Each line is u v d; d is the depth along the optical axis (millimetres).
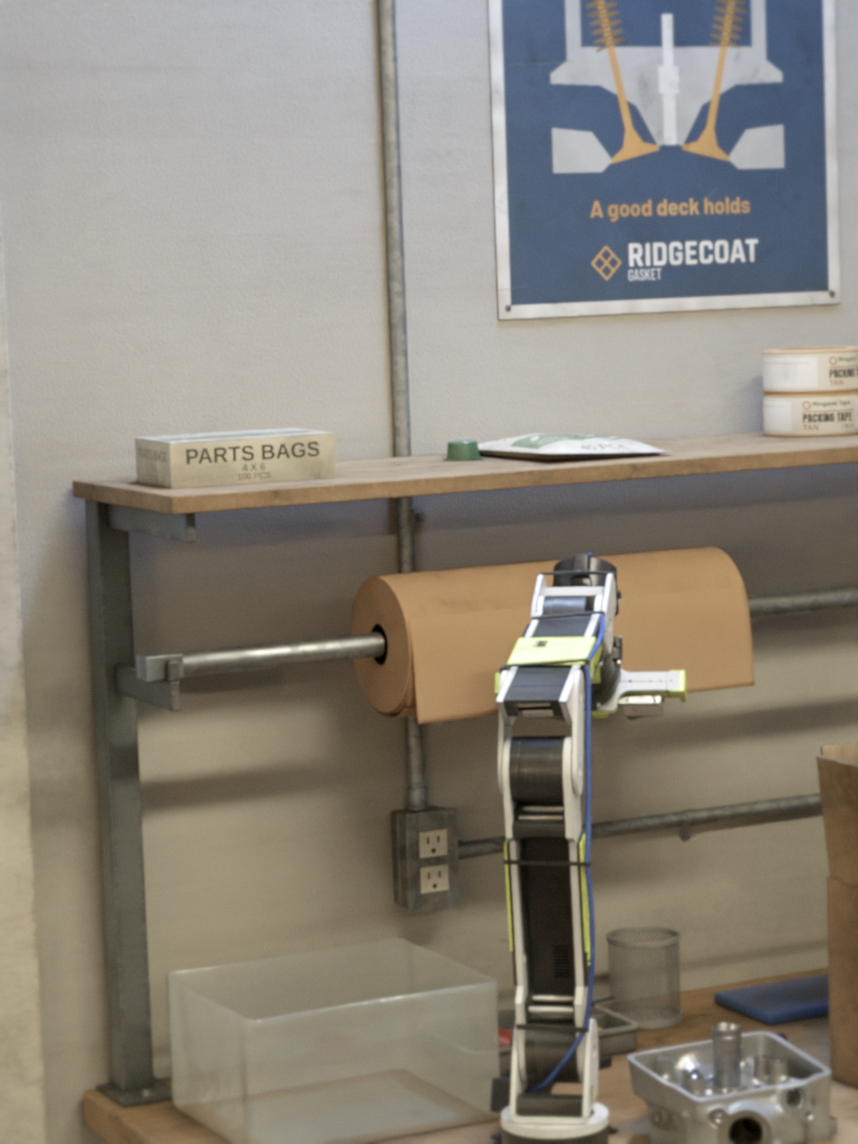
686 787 3377
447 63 3167
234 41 3055
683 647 3054
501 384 3228
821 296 3402
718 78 3316
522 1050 2571
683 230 3312
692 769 3379
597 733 3319
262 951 3154
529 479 2923
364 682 3020
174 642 3080
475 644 2948
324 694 3162
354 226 3134
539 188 3226
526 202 3220
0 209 2944
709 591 3078
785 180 3367
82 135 2990
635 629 3030
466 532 3223
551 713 2910
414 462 3075
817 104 3378
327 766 3171
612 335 3285
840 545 3445
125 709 3002
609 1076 3046
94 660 3011
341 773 3179
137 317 3032
